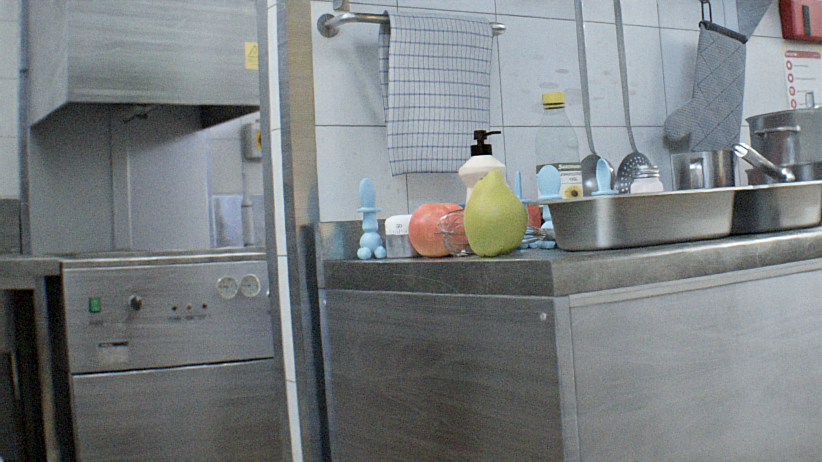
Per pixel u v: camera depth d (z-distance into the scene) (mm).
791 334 1293
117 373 2597
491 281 1161
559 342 1064
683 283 1185
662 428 1137
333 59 1627
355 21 1580
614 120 1963
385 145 1659
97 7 2738
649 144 2008
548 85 1880
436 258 1359
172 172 3462
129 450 2573
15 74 3255
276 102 1614
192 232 3470
